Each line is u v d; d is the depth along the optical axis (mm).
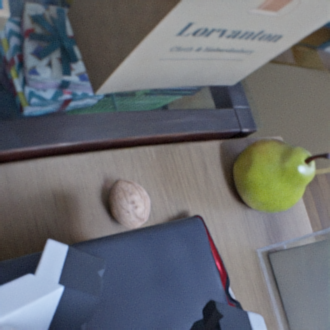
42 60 485
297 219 510
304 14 326
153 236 220
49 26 492
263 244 468
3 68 717
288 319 465
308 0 302
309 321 441
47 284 85
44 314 87
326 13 334
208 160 442
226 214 443
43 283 85
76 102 561
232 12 288
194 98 1682
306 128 2092
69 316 93
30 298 79
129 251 210
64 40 501
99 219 358
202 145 440
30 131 320
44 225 329
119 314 202
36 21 487
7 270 174
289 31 354
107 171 370
